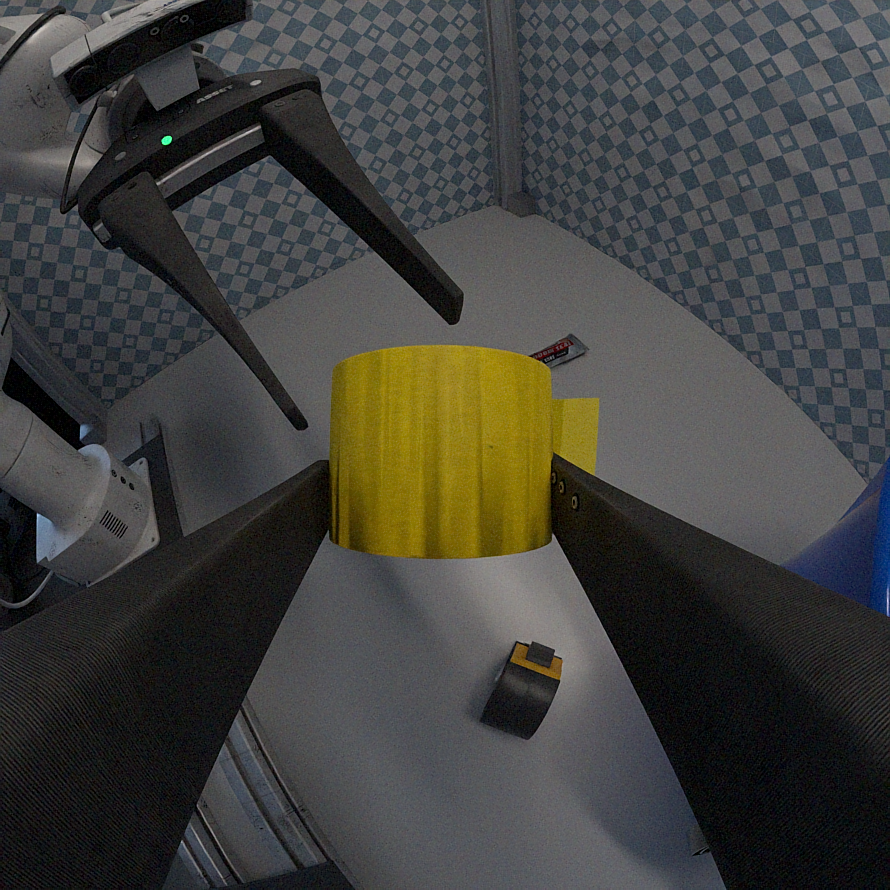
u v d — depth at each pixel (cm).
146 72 9.4
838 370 33.4
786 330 38.4
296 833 21.6
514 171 64.8
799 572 17.3
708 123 31.3
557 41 38.6
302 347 55.7
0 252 28.2
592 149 49.0
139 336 51.9
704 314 49.8
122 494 33.9
